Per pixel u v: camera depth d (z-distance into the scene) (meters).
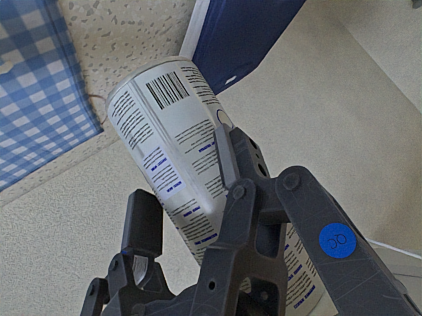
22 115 0.223
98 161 0.413
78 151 0.361
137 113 0.121
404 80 0.808
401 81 0.815
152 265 0.123
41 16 0.161
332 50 0.768
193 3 0.259
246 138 0.102
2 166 0.265
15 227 0.345
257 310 0.072
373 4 0.754
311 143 0.603
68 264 0.353
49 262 0.346
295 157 0.569
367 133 0.693
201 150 0.119
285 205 0.068
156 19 0.240
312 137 0.611
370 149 0.675
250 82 0.598
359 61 0.801
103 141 0.393
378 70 0.824
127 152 0.436
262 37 0.370
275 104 0.603
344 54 0.784
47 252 0.349
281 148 0.563
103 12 0.193
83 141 0.345
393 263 0.482
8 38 0.160
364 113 0.719
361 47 0.834
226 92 0.561
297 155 0.574
